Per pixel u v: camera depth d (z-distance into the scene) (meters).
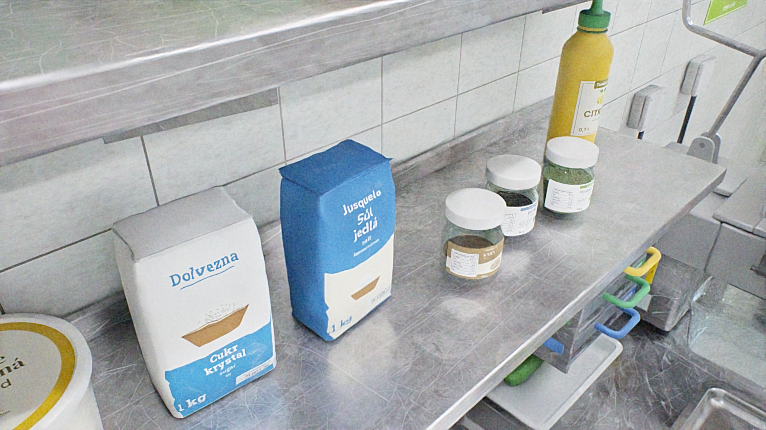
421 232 0.698
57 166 0.482
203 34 0.202
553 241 0.684
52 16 0.222
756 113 2.234
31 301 0.513
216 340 0.448
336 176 0.474
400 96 0.748
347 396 0.489
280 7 0.237
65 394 0.335
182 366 0.439
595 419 1.124
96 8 0.234
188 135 0.556
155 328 0.411
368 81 0.697
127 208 0.542
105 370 0.512
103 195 0.520
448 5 0.277
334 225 0.476
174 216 0.418
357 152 0.511
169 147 0.547
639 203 0.758
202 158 0.577
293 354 0.529
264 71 0.219
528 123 0.963
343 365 0.518
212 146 0.580
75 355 0.363
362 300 0.551
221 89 0.209
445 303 0.590
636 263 1.047
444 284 0.615
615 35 1.115
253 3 0.242
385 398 0.488
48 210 0.491
